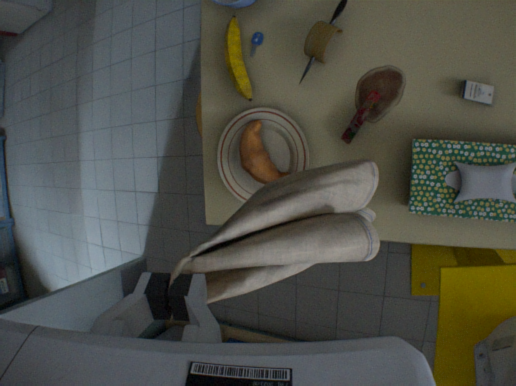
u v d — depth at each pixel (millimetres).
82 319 1446
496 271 460
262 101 605
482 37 413
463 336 496
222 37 622
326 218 205
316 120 564
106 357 93
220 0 563
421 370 88
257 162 580
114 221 1972
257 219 187
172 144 1658
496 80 416
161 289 137
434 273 1156
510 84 406
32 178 2464
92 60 1888
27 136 2430
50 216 2384
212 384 87
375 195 536
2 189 2663
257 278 187
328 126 556
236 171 642
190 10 1495
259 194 255
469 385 495
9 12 1876
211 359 95
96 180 2004
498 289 460
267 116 589
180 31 1539
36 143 2358
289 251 171
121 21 1726
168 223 1751
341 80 532
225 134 633
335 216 209
